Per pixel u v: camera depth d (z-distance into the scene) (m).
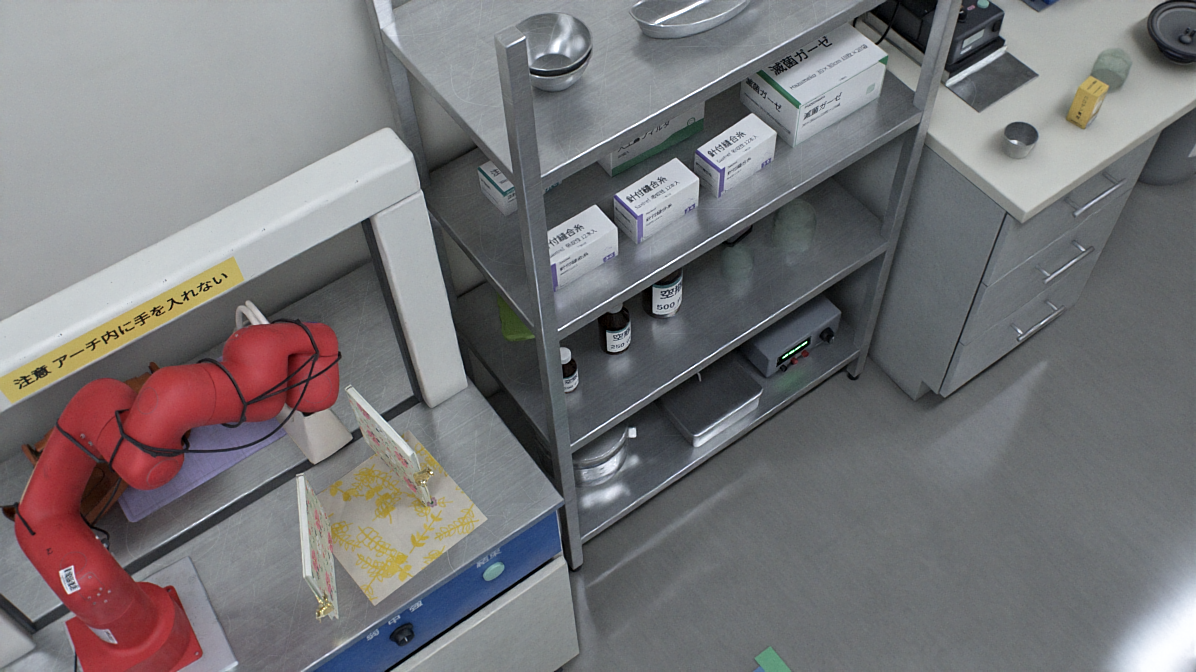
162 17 1.604
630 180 2.108
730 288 2.439
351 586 1.819
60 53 1.549
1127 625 2.583
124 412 1.501
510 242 2.032
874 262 2.588
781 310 2.406
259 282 2.063
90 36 1.559
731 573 2.666
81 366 1.445
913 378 2.862
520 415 2.748
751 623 2.599
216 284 1.491
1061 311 2.736
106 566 1.550
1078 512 2.737
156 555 1.857
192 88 1.710
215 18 1.656
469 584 1.919
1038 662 2.539
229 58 1.714
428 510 1.889
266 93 1.797
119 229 1.800
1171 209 3.247
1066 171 2.275
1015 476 2.792
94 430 1.500
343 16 1.788
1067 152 2.303
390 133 1.574
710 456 2.704
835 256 2.481
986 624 2.589
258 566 1.840
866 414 2.895
